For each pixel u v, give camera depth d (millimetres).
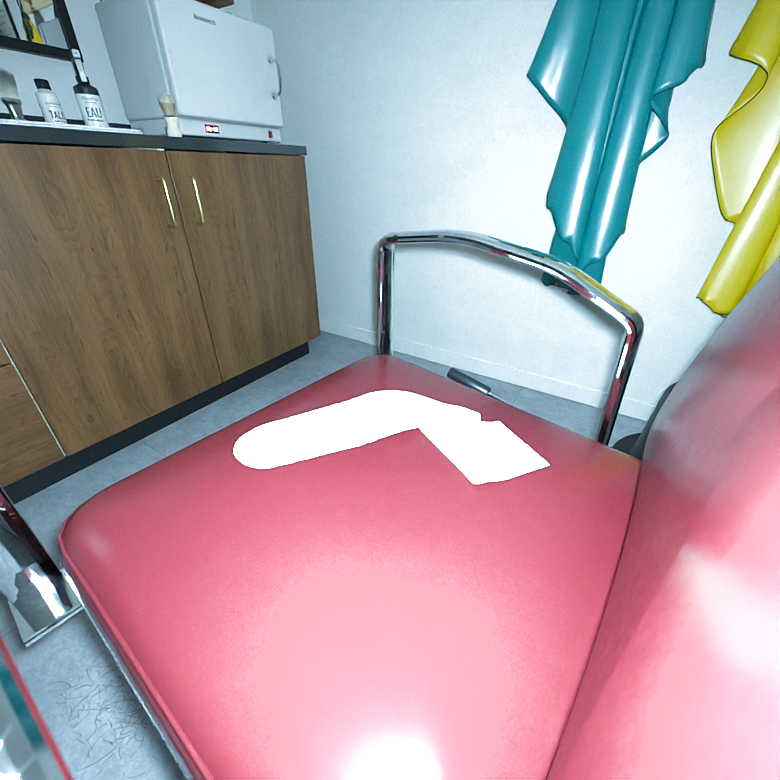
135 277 1059
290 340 1644
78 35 1165
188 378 1283
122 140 947
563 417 1417
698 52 903
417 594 304
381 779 218
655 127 1028
